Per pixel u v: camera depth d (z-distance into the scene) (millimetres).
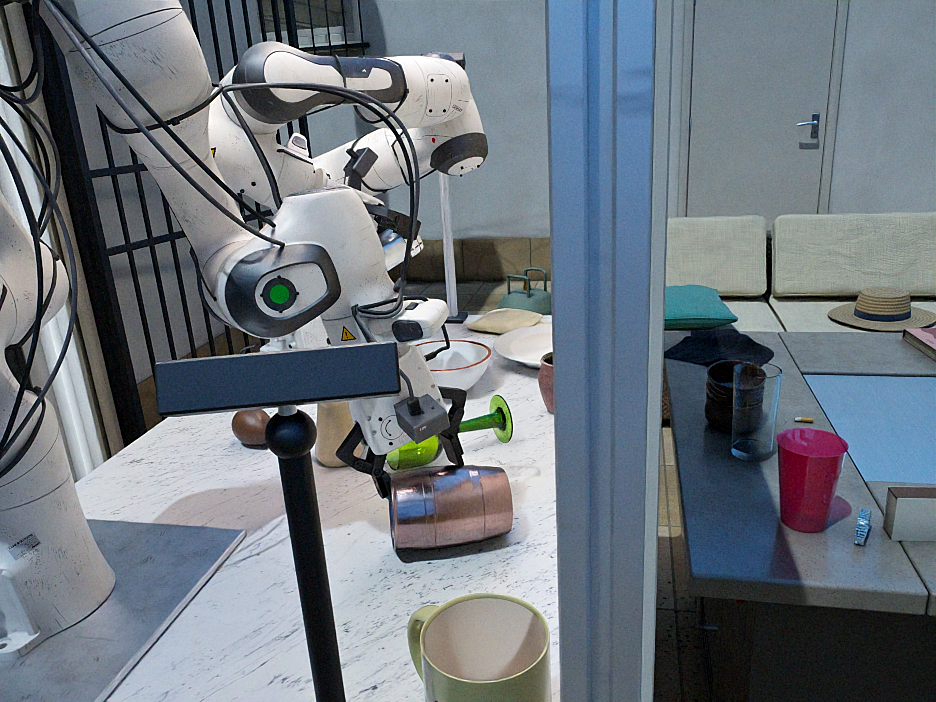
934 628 970
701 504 1057
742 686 1121
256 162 999
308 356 379
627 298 298
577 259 297
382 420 807
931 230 2955
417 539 818
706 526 1004
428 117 1169
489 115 5091
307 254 712
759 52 4619
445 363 1384
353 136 5342
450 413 879
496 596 588
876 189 4732
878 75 4522
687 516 1030
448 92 1164
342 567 839
